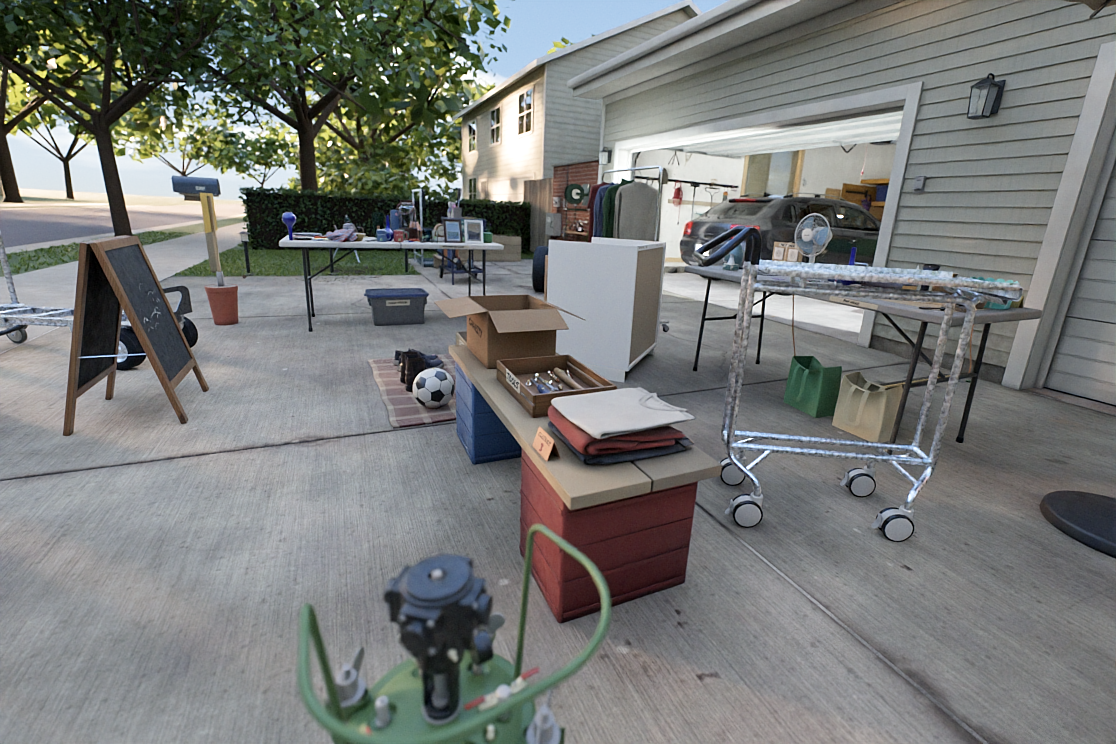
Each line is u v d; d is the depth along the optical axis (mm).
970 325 1644
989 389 3558
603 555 1332
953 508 1988
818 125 5784
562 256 3268
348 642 1238
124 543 1542
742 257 3554
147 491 1816
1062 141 3299
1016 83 3494
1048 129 3355
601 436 1260
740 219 7570
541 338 2109
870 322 4559
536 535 1442
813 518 1875
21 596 1324
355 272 7735
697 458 1374
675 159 9438
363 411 2625
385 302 4411
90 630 1233
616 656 1241
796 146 7950
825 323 5681
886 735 1078
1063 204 3286
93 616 1274
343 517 1733
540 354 2127
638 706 1115
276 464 2052
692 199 9832
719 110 6186
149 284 2463
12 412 2385
